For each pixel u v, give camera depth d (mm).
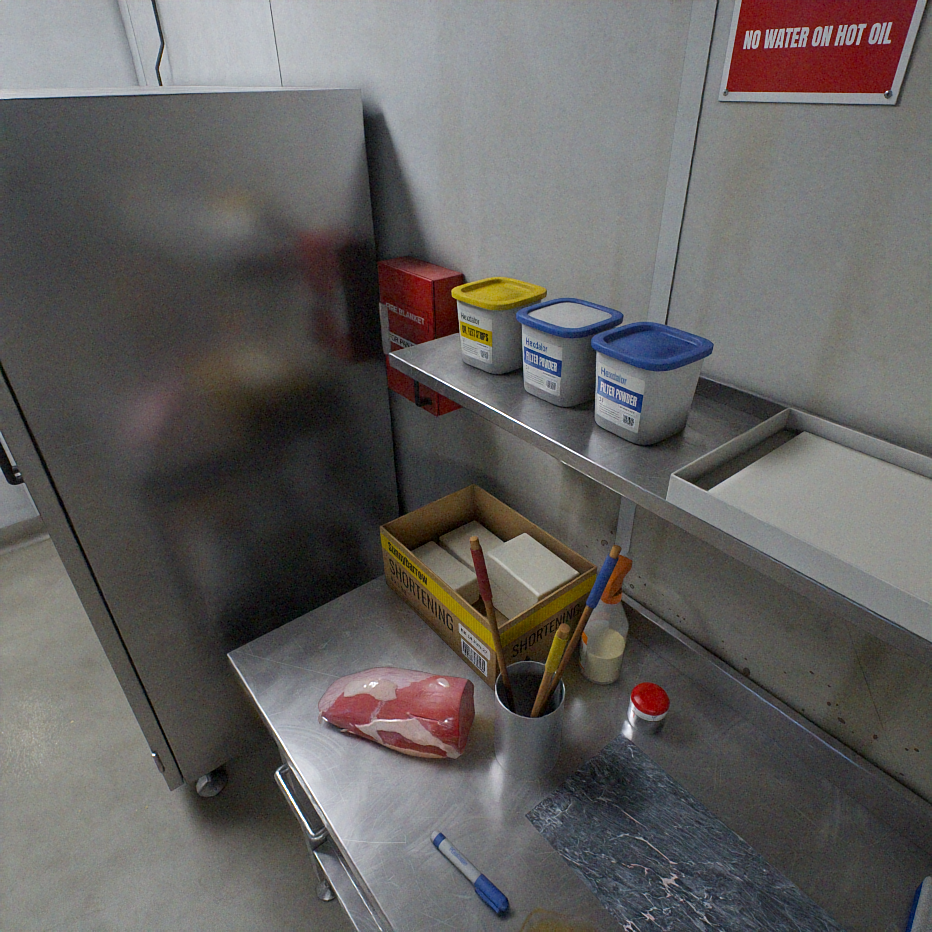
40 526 2914
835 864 855
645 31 802
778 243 763
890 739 874
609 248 962
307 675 1136
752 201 770
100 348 1169
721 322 858
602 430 827
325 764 989
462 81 1085
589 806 924
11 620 2493
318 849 1501
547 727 901
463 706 989
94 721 2096
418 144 1237
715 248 828
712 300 857
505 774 971
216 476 1426
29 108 969
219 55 1806
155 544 1401
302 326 1406
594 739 1020
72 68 2325
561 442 802
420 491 1755
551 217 1032
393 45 1194
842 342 744
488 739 1022
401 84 1215
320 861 1478
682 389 768
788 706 988
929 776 847
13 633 2434
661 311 925
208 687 1665
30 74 2260
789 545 588
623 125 872
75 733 2058
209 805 1849
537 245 1079
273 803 1852
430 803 934
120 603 1407
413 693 999
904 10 595
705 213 822
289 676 1135
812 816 910
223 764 1959
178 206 1152
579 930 793
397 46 1186
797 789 945
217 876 1684
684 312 898
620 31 828
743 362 853
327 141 1272
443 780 964
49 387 1143
